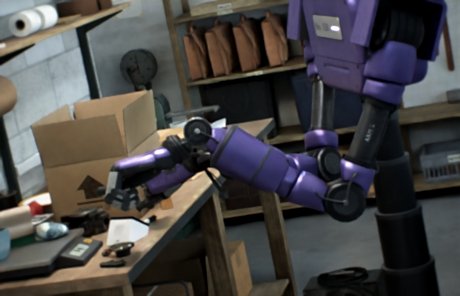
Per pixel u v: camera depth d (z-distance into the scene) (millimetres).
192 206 4235
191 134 3583
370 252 6418
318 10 3943
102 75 7834
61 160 4179
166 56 7718
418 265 3988
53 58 5395
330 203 3564
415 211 3966
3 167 4755
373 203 7395
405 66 3524
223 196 3848
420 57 3625
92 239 3892
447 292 5574
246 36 7189
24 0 5181
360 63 3680
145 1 7670
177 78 7734
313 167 4029
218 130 3594
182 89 7301
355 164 3566
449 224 6637
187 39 7271
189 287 4516
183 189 4499
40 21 4807
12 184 4754
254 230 7324
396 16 3516
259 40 7308
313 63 4182
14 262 3699
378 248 6460
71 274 3642
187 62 7283
